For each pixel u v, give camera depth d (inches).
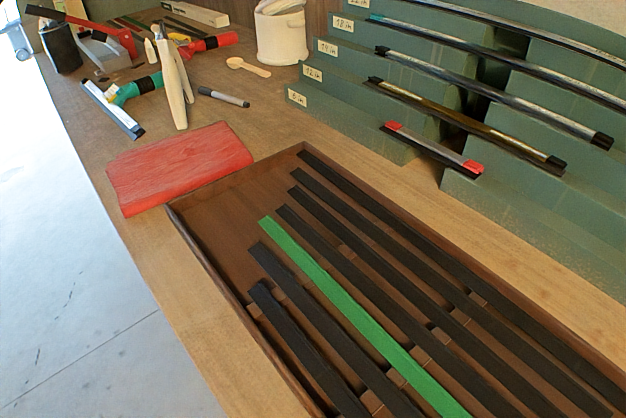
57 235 63.80
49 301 53.17
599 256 12.50
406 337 11.68
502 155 15.19
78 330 49.64
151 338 49.02
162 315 51.71
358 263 13.92
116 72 30.06
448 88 17.35
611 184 13.12
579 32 14.36
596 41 13.97
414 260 13.25
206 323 12.40
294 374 10.86
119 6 46.33
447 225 15.67
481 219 15.91
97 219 66.76
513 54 17.46
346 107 21.25
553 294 12.95
